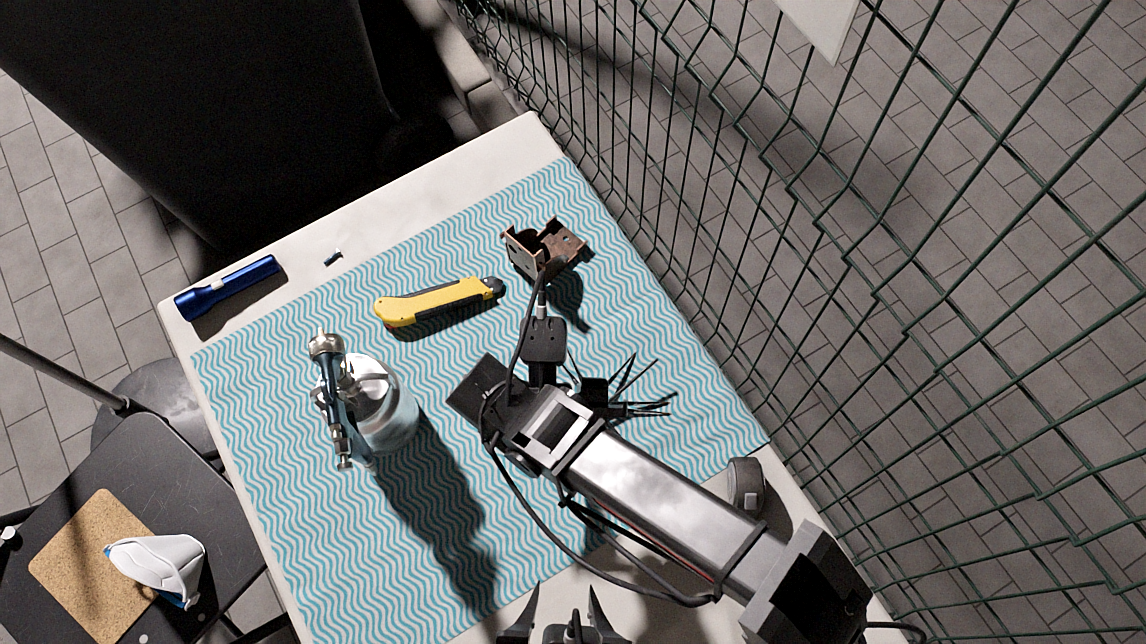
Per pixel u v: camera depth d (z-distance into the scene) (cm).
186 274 200.1
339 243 117.5
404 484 103.8
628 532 72.5
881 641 94.6
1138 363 181.7
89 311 197.3
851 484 174.3
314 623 97.8
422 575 99.5
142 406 172.1
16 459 183.9
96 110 142.0
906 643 94.5
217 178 174.2
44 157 215.2
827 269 193.5
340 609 98.3
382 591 98.9
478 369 75.1
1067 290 189.0
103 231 205.7
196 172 169.0
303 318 113.1
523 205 118.5
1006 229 67.5
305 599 98.9
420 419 106.9
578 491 68.6
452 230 117.4
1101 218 195.7
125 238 204.7
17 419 187.5
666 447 104.2
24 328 196.3
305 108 171.8
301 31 153.9
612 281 113.3
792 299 191.0
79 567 129.1
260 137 171.3
